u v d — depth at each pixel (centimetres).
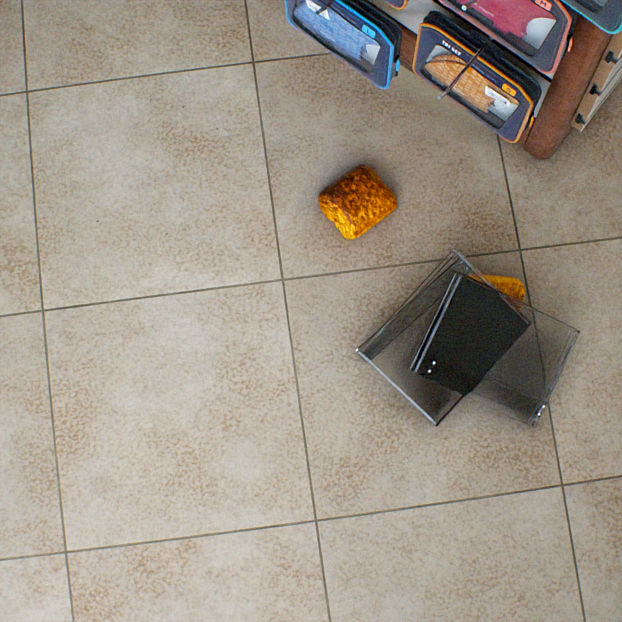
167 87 189.5
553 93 168.3
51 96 188.7
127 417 176.6
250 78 190.2
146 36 191.6
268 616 170.1
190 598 170.4
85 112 188.2
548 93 169.2
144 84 189.6
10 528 172.1
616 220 185.9
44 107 188.2
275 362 179.1
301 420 177.1
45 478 174.0
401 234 184.5
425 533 173.5
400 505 174.4
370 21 161.5
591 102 170.0
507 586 171.9
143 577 170.9
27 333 179.3
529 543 173.5
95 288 181.2
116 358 178.7
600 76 163.1
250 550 172.3
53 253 182.4
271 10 193.3
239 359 179.1
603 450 177.1
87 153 186.5
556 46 146.9
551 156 188.2
